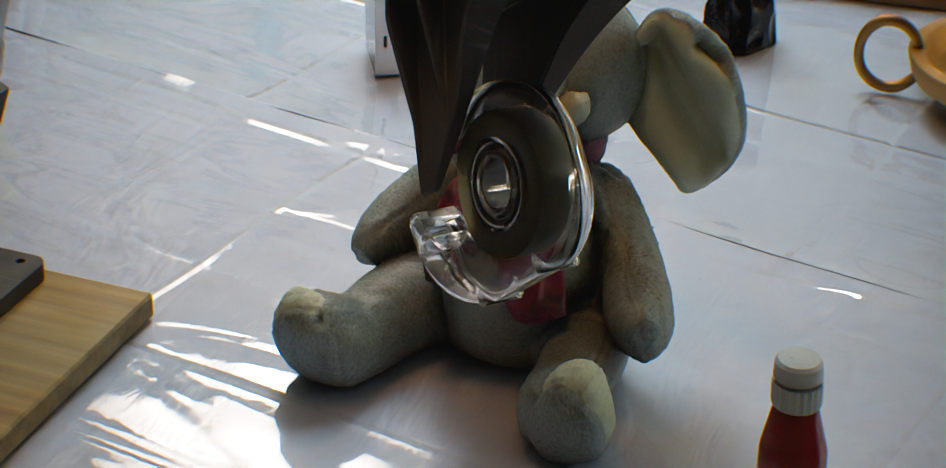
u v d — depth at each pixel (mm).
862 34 1571
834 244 1363
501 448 1142
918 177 1455
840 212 1405
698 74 1155
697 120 1197
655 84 1186
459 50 871
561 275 1169
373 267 1329
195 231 1371
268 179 1443
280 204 1408
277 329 1184
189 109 1548
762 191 1433
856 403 1187
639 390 1198
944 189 1438
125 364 1218
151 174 1448
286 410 1175
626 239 1179
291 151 1484
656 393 1195
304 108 1548
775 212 1404
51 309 1241
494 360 1202
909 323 1270
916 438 1155
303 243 1357
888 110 1559
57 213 1393
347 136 1504
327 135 1507
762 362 1227
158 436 1150
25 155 1474
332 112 1544
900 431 1161
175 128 1517
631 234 1180
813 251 1353
